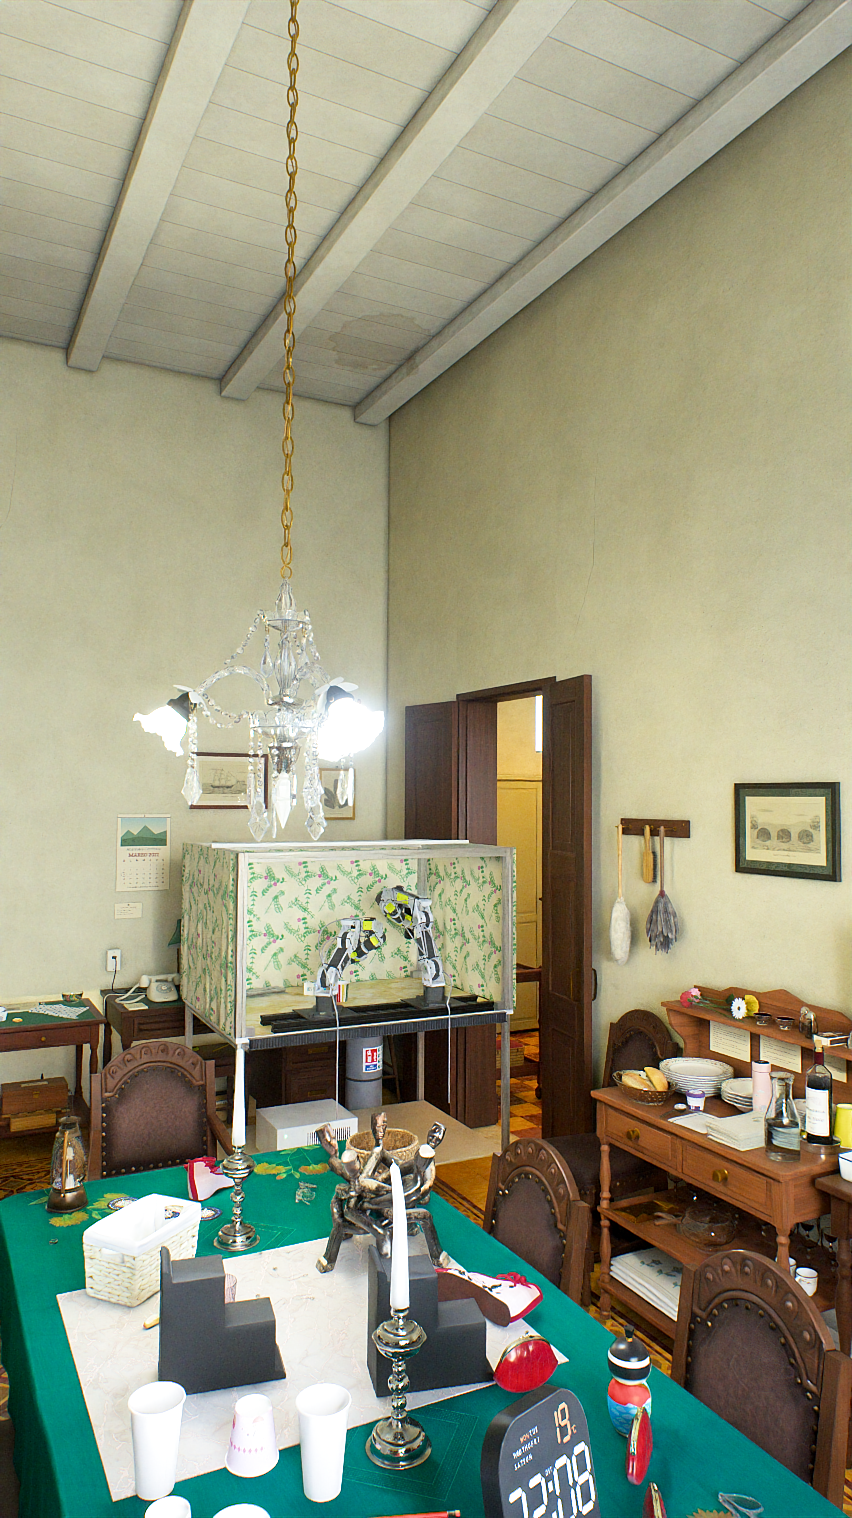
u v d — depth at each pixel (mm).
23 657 5502
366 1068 5331
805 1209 2875
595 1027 4430
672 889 4003
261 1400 1687
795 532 3487
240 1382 1860
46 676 5553
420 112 3650
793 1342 1778
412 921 4610
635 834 4191
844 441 3311
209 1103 3534
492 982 4765
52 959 5510
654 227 4216
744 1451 1688
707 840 3834
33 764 5504
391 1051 5947
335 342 5560
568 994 4462
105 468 5745
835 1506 1557
